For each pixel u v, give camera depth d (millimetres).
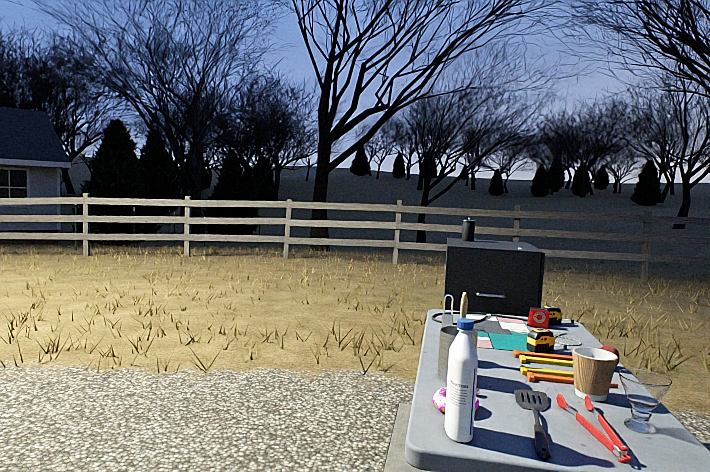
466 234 2520
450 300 2282
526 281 2212
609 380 1249
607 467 949
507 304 2236
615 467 951
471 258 2249
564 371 1427
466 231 2519
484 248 2235
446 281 2279
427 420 1111
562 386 1346
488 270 2239
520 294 2222
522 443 1027
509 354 1596
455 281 2271
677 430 1116
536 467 947
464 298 1478
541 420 1136
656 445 1043
